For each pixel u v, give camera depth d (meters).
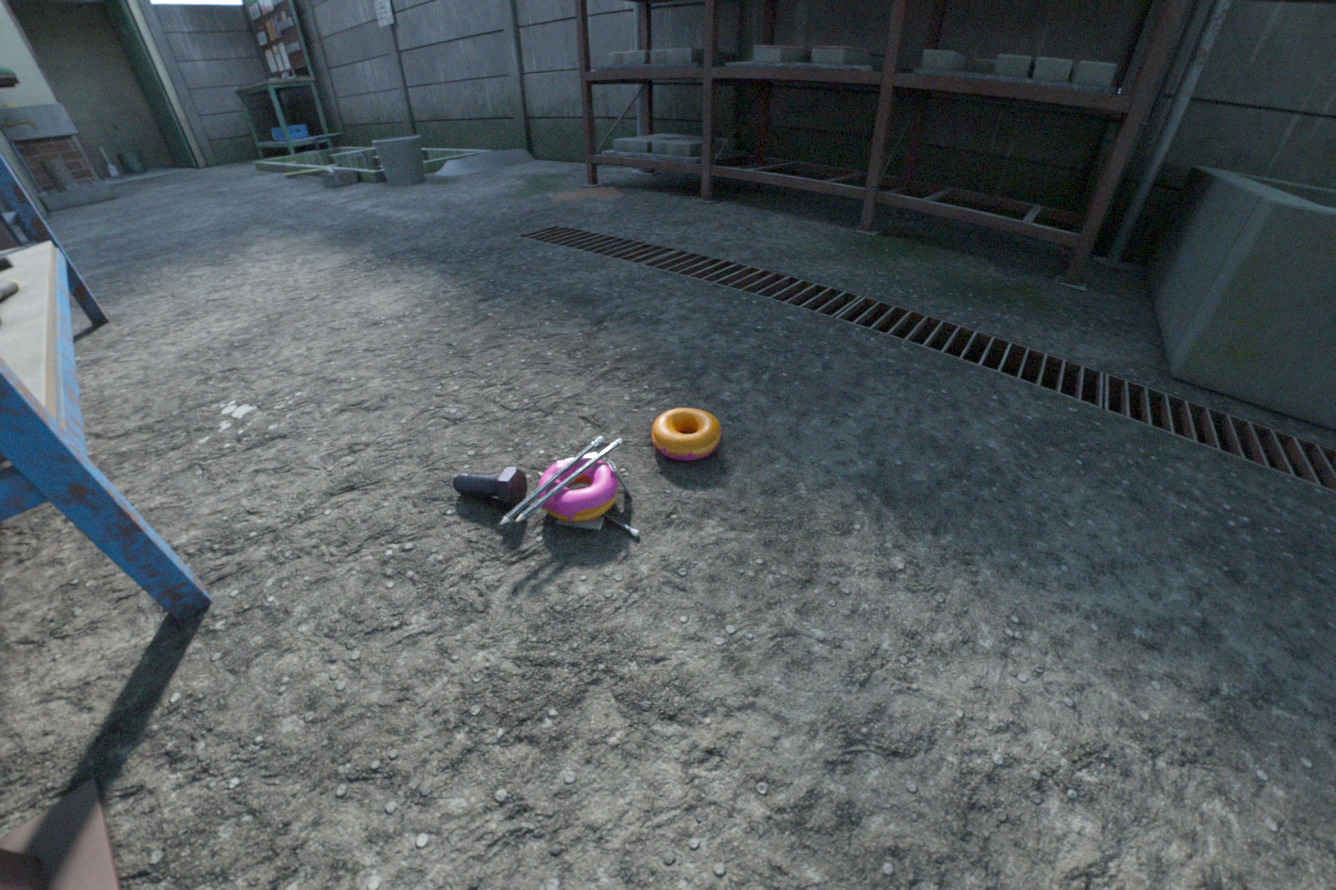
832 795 0.387
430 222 1.977
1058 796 0.373
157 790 0.354
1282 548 0.587
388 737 0.413
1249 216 0.840
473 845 0.349
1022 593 0.548
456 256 1.557
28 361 0.476
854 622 0.527
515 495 0.646
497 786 0.387
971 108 1.854
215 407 0.850
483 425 0.807
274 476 0.696
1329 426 0.829
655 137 2.391
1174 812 0.353
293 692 0.438
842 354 1.013
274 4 4.462
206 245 1.915
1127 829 0.347
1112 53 1.484
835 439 0.787
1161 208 1.619
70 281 1.122
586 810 0.376
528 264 1.461
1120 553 0.591
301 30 4.680
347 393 0.888
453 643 0.497
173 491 0.661
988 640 0.501
